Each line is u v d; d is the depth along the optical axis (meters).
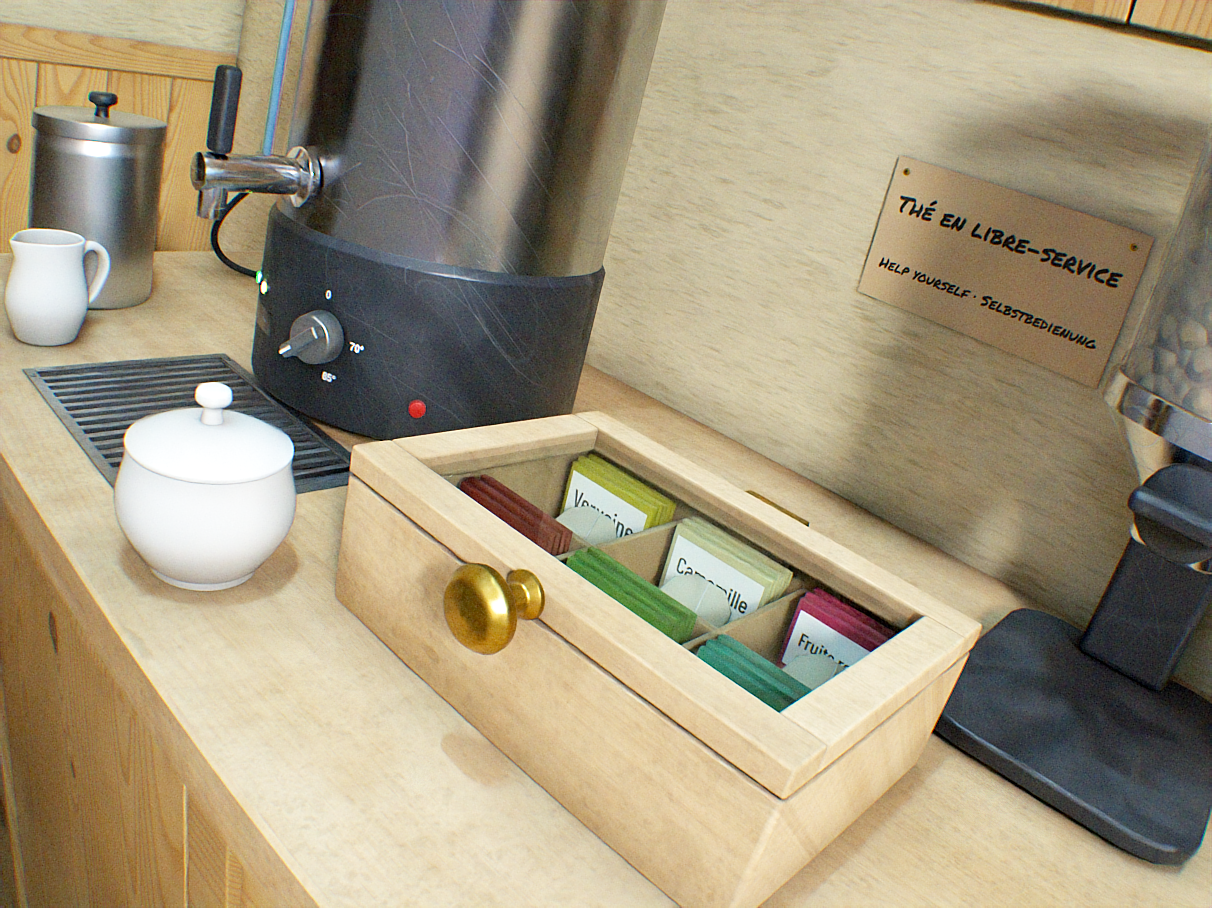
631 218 0.864
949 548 0.700
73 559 0.421
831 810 0.345
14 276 0.614
